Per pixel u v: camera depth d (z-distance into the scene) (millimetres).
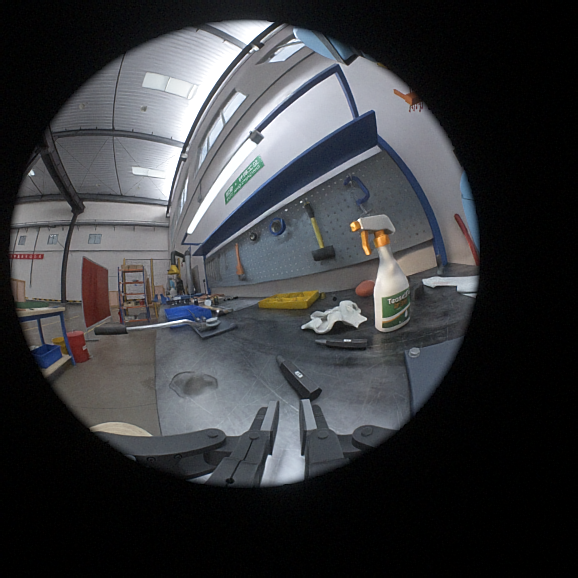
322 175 513
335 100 288
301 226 638
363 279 410
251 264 979
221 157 1617
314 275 626
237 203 1230
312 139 536
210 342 270
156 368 137
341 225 462
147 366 809
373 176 298
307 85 151
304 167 464
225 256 1227
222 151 1607
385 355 63
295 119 587
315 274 621
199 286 2242
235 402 82
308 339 202
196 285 2416
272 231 739
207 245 1384
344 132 239
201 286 2176
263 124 366
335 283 526
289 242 705
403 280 98
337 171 470
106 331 149
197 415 57
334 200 476
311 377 100
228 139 1469
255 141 420
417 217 168
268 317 416
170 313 539
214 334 311
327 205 509
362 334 136
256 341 252
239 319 452
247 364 166
